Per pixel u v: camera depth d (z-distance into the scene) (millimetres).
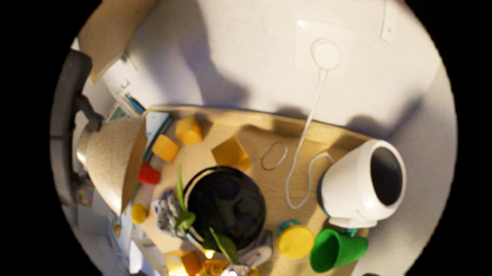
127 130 71
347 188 101
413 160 66
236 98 263
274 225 176
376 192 111
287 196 199
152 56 185
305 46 113
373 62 81
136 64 213
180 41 149
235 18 106
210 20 111
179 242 161
